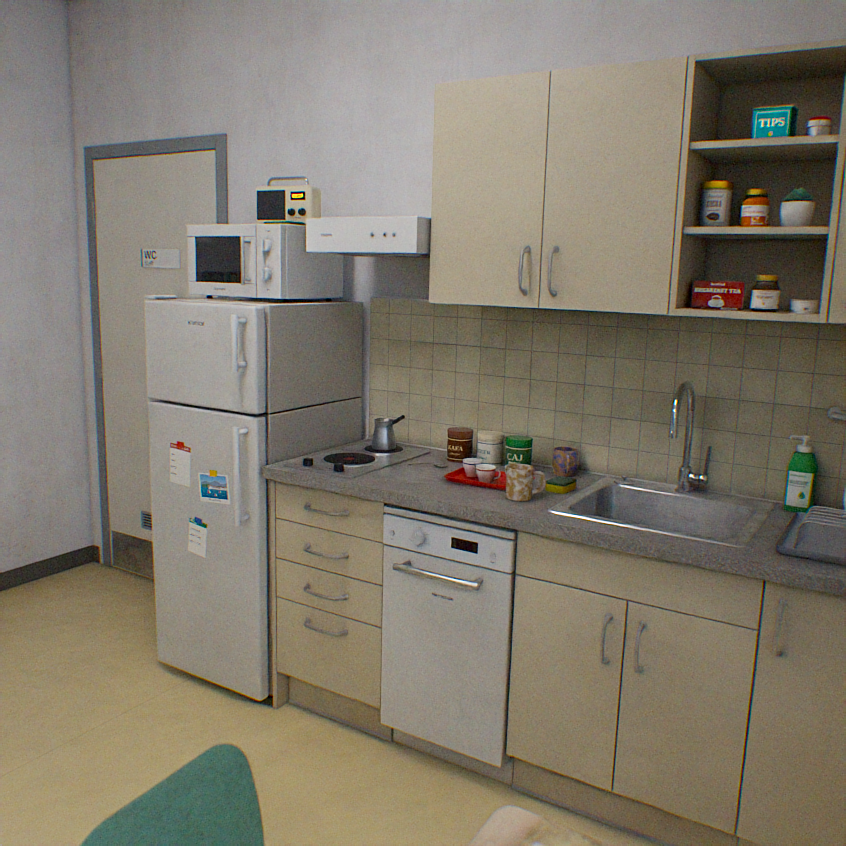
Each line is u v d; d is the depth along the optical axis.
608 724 2.252
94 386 4.155
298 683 2.959
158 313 2.901
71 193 4.001
